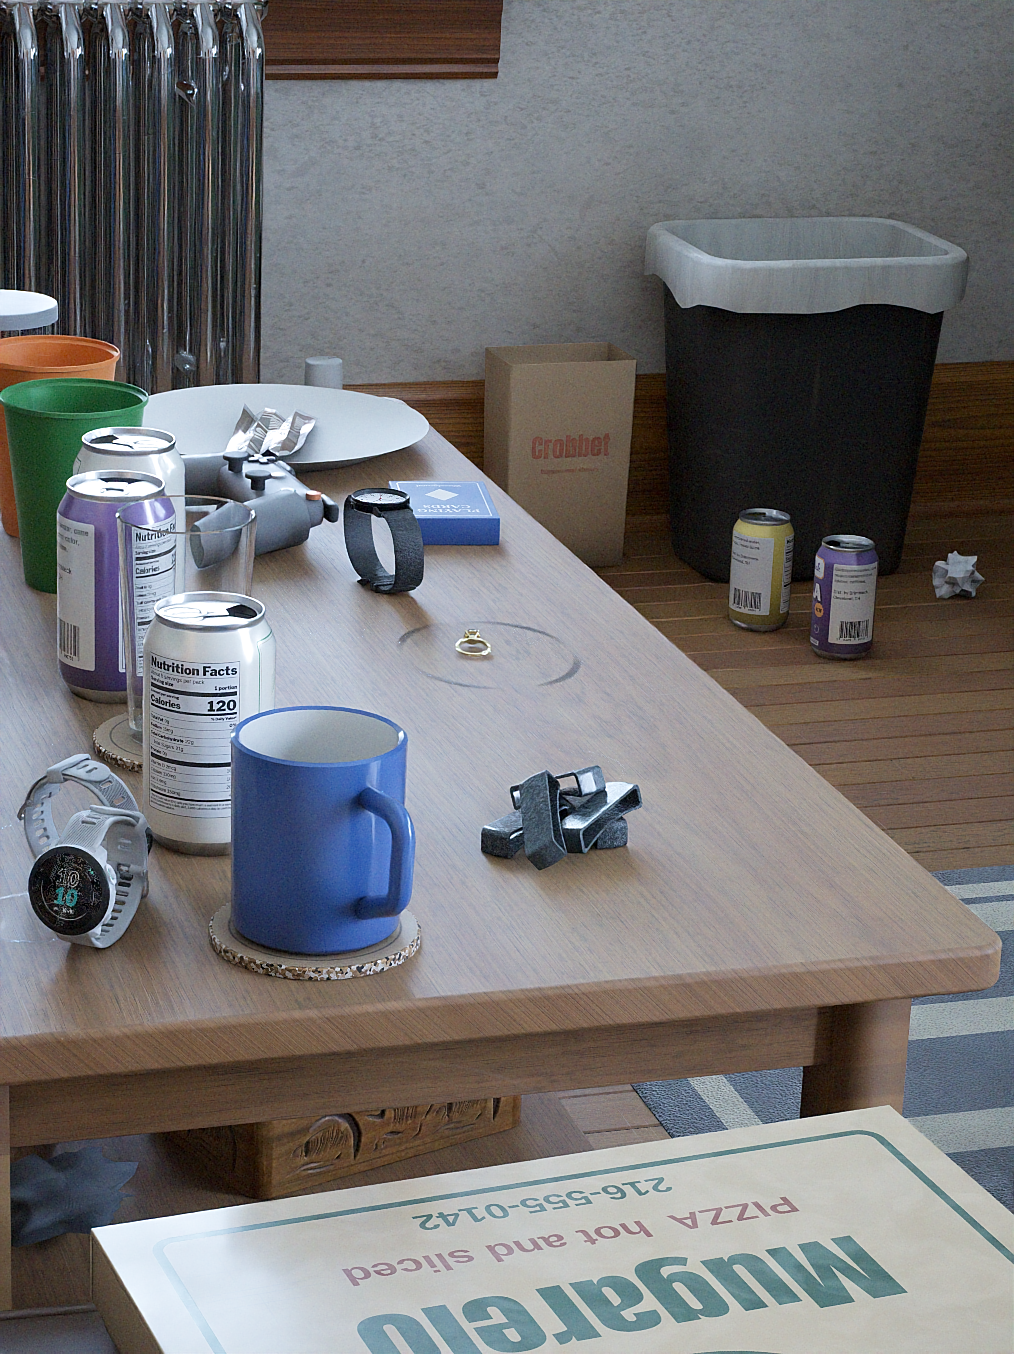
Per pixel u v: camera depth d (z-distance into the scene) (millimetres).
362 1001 1473
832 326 3556
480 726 1829
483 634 1987
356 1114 1965
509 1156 2009
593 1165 1392
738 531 3466
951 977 1557
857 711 3257
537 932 1555
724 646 3439
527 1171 1385
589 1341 1254
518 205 3685
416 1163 1995
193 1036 1447
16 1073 1427
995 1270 1319
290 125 3578
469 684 1895
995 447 3946
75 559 1813
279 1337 1248
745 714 1866
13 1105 1477
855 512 3653
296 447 2358
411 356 3705
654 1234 1337
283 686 1881
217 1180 1964
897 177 3813
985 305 3900
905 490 3669
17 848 1630
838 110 3764
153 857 1626
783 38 3716
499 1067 1546
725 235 3711
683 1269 1310
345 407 2467
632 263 3749
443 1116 2007
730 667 3373
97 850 1488
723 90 3714
